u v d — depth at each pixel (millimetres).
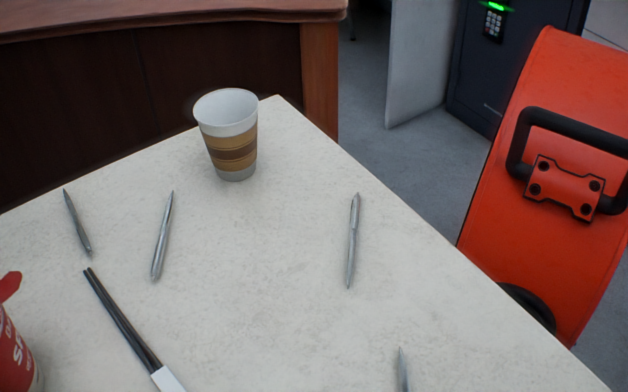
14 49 898
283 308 467
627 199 597
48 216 558
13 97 980
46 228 545
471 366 417
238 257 511
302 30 860
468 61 1687
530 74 729
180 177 598
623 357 1149
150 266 504
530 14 1378
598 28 1177
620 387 1092
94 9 878
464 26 1628
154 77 955
